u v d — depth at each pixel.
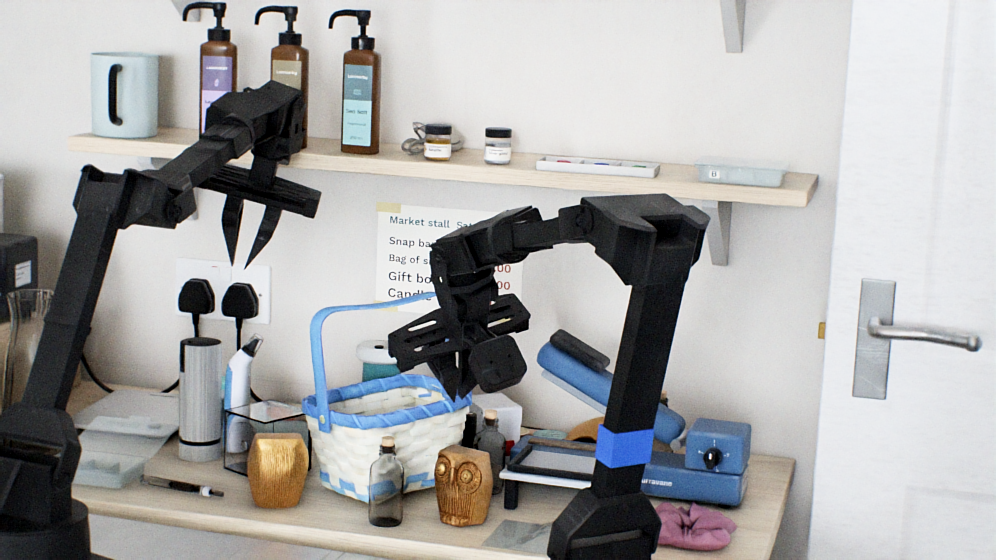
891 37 2.108
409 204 2.454
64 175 2.578
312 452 2.295
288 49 2.303
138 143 2.339
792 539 2.402
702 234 1.509
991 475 2.170
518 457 2.124
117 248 2.577
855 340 2.182
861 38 2.117
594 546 1.571
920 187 2.130
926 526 2.206
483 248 1.718
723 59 2.312
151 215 1.827
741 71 2.309
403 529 2.014
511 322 1.856
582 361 2.167
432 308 2.470
